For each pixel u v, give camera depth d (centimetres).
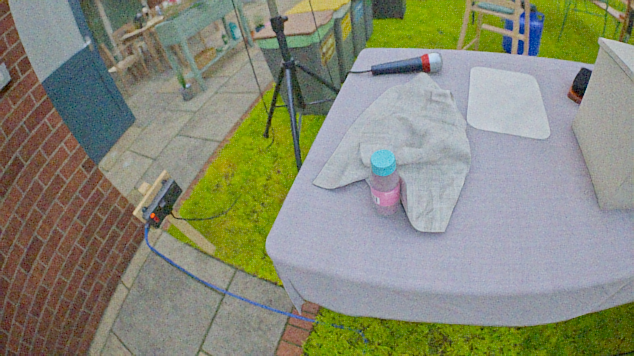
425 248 29.7
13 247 28.2
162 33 200.0
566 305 22.8
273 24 94.7
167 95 249.7
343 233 33.1
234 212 122.4
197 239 95.1
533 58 61.1
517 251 26.2
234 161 152.3
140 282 88.1
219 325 76.3
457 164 37.7
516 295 22.5
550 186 32.0
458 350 61.7
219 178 143.4
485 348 59.3
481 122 45.1
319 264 29.9
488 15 293.8
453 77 58.2
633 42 212.6
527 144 39.3
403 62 60.0
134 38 286.0
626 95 22.3
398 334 70.1
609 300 21.2
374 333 71.1
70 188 69.1
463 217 32.0
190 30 208.2
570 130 39.4
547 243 25.6
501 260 25.9
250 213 122.1
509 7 131.9
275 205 124.5
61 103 129.3
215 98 221.1
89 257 71.7
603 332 42.7
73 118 143.4
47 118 58.3
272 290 90.1
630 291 18.9
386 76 62.1
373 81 61.2
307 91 163.2
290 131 168.5
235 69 263.4
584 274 20.3
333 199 37.7
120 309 73.0
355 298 32.3
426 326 71.8
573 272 21.2
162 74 310.0
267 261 99.9
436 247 29.5
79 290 58.4
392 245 30.8
